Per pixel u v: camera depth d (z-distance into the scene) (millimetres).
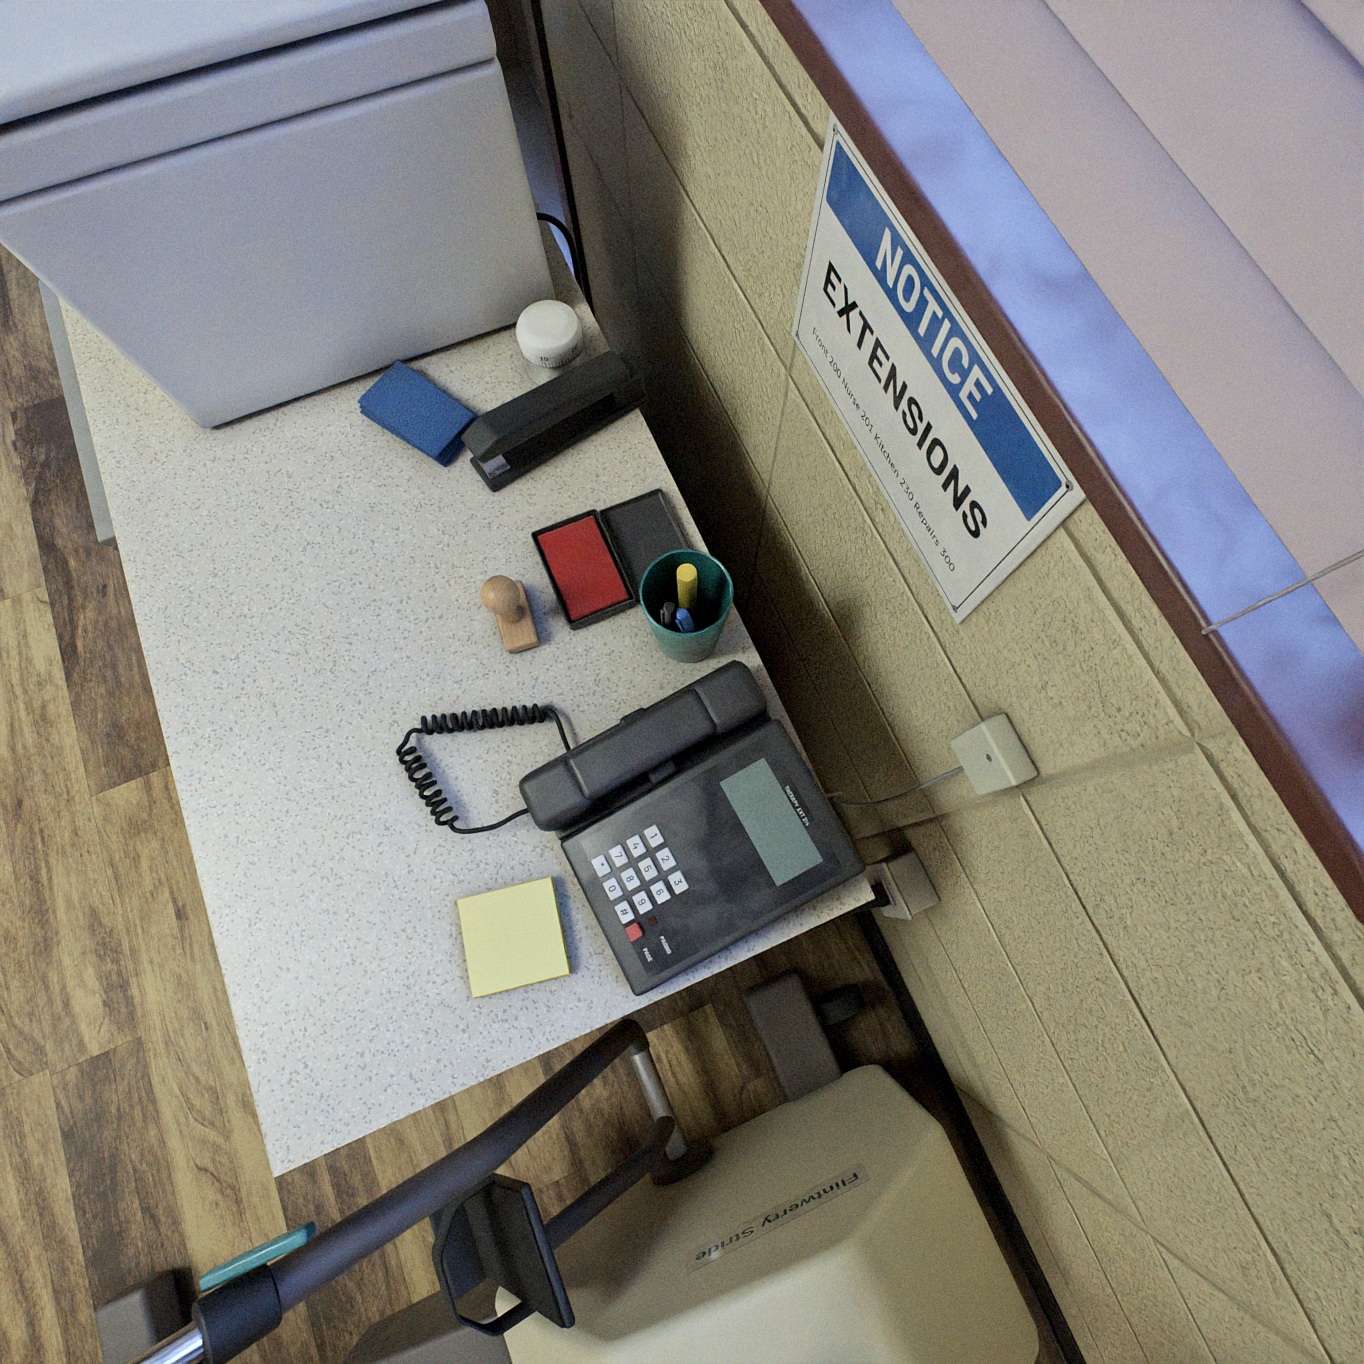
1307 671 242
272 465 700
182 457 701
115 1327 1053
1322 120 179
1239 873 361
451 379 730
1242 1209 482
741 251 636
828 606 802
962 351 399
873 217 426
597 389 669
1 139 446
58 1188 1173
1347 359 188
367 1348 1006
